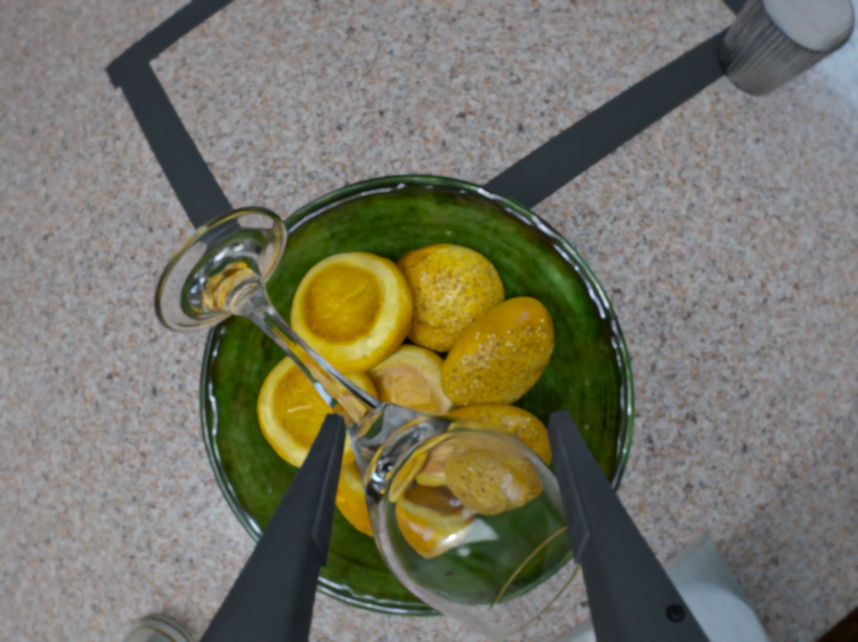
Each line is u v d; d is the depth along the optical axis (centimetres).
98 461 36.4
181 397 36.3
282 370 29.0
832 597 32.4
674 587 7.8
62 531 36.2
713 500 33.7
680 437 34.2
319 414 28.0
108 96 38.5
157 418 36.3
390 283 26.6
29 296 37.7
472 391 25.6
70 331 37.2
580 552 9.6
